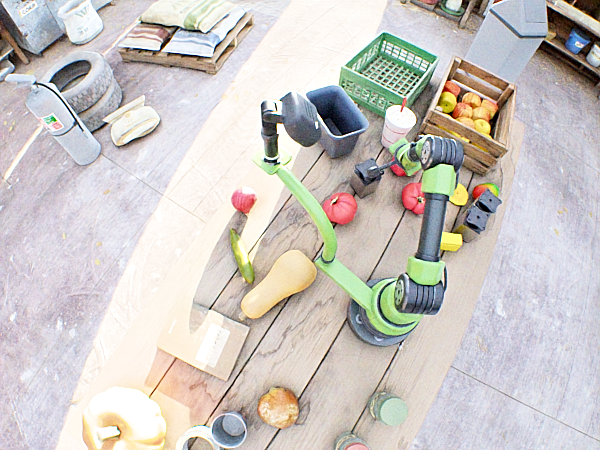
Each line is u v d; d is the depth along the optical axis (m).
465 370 1.464
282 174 0.590
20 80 1.211
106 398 0.576
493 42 1.992
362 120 0.903
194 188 1.815
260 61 2.299
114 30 2.508
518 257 1.735
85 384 1.328
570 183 2.005
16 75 1.214
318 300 0.820
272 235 0.886
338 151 0.964
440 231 0.518
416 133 1.067
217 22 2.151
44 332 1.410
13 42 2.073
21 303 1.459
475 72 1.038
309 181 0.962
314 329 0.789
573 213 1.895
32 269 1.547
